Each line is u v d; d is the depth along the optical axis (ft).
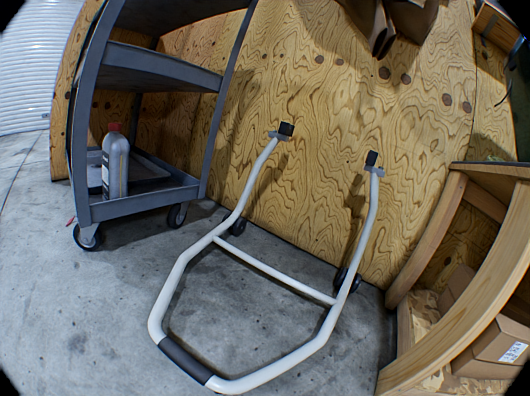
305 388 0.835
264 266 1.685
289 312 1.499
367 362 1.037
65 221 1.462
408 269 1.622
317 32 1.770
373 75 1.607
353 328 1.401
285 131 1.801
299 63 2.014
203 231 2.330
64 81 1.461
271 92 2.301
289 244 2.597
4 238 0.645
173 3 1.280
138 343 0.840
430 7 0.693
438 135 1.372
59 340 0.493
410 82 1.397
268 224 2.704
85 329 0.703
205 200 3.179
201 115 3.019
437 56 1.083
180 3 1.301
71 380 0.325
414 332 1.000
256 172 2.137
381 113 1.680
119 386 0.503
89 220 1.095
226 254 2.049
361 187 1.969
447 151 1.345
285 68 2.124
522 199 0.288
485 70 0.702
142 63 0.975
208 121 2.955
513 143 0.709
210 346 1.029
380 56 1.305
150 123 3.384
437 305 1.311
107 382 0.481
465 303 0.533
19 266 0.635
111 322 0.872
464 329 0.425
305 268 2.168
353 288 1.777
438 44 1.005
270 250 2.349
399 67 1.411
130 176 2.145
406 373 0.630
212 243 2.159
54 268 0.924
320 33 1.756
